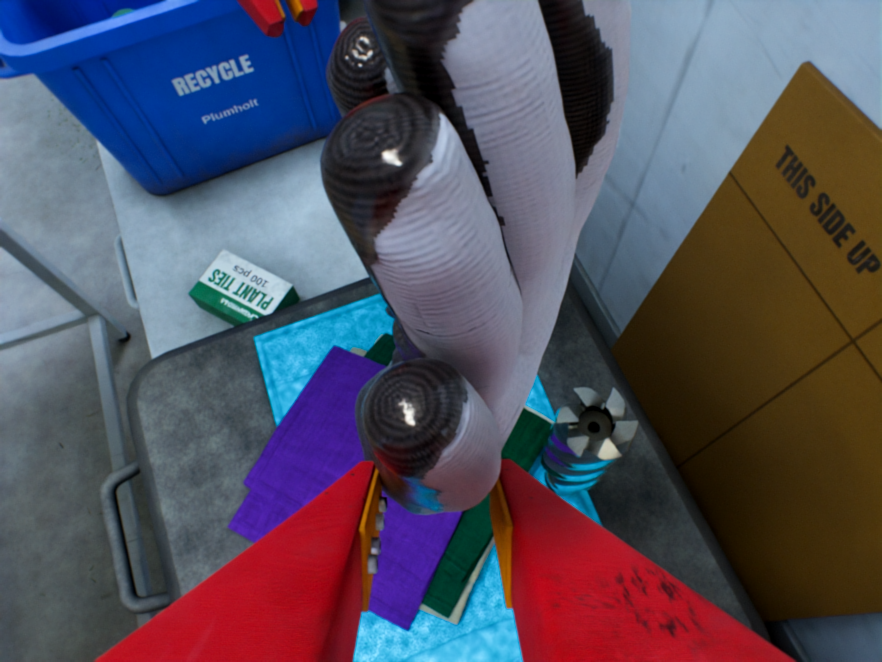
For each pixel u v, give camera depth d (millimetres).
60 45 666
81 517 1228
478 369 98
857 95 568
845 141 581
